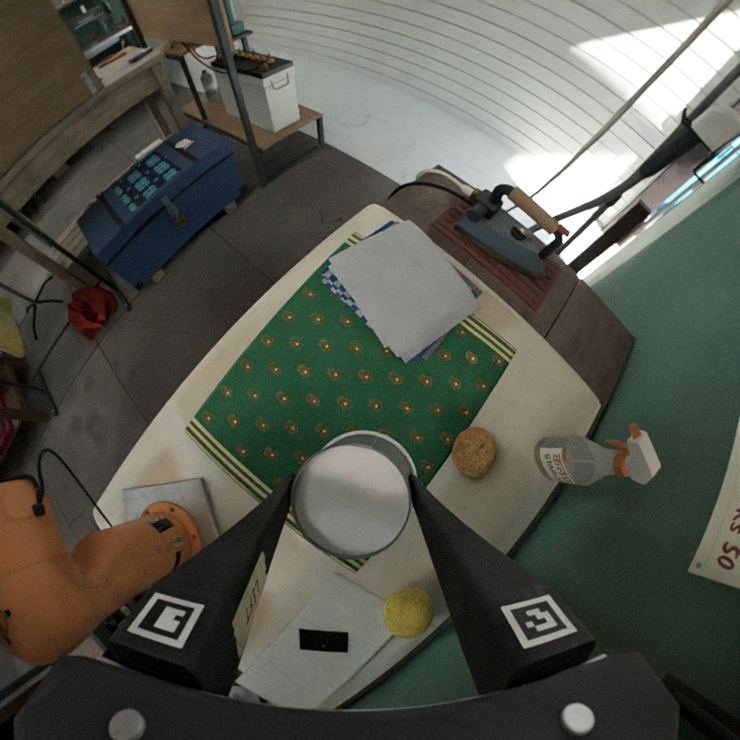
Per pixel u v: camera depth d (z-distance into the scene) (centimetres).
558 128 132.1
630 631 18.1
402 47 142.2
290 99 114.2
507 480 45.8
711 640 10.5
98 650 41.0
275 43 184.9
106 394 122.8
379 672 38.1
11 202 63.2
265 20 160.2
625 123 98.1
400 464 16.8
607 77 83.9
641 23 51.0
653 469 24.2
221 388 45.7
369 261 49.4
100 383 123.5
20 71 34.5
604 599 24.5
